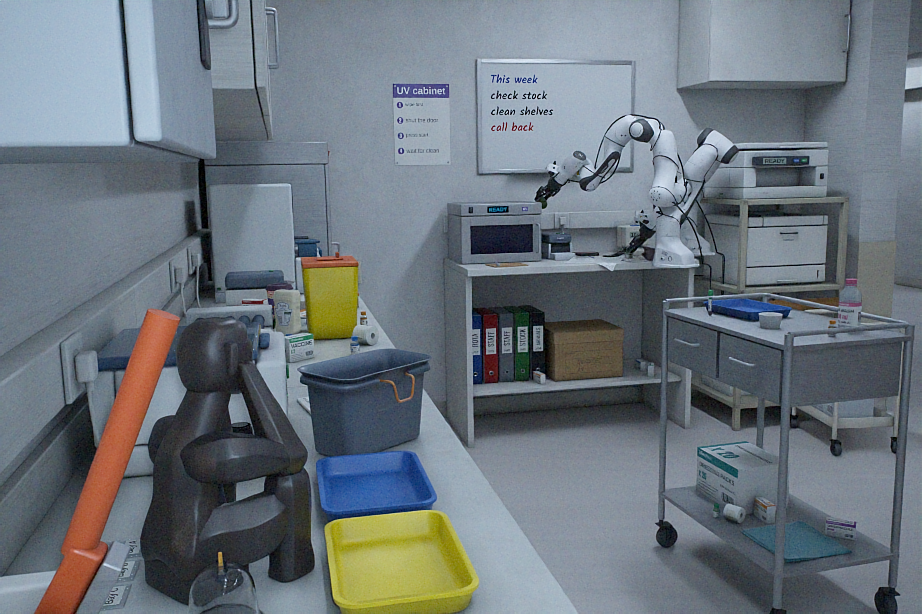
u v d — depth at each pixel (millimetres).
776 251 4240
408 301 4469
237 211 3055
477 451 4034
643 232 4180
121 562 614
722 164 4378
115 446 599
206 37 880
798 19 4311
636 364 4536
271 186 3069
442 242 4461
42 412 1000
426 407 1575
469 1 4300
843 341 2266
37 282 1178
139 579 915
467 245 4103
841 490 3473
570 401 4746
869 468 3723
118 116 531
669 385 4473
